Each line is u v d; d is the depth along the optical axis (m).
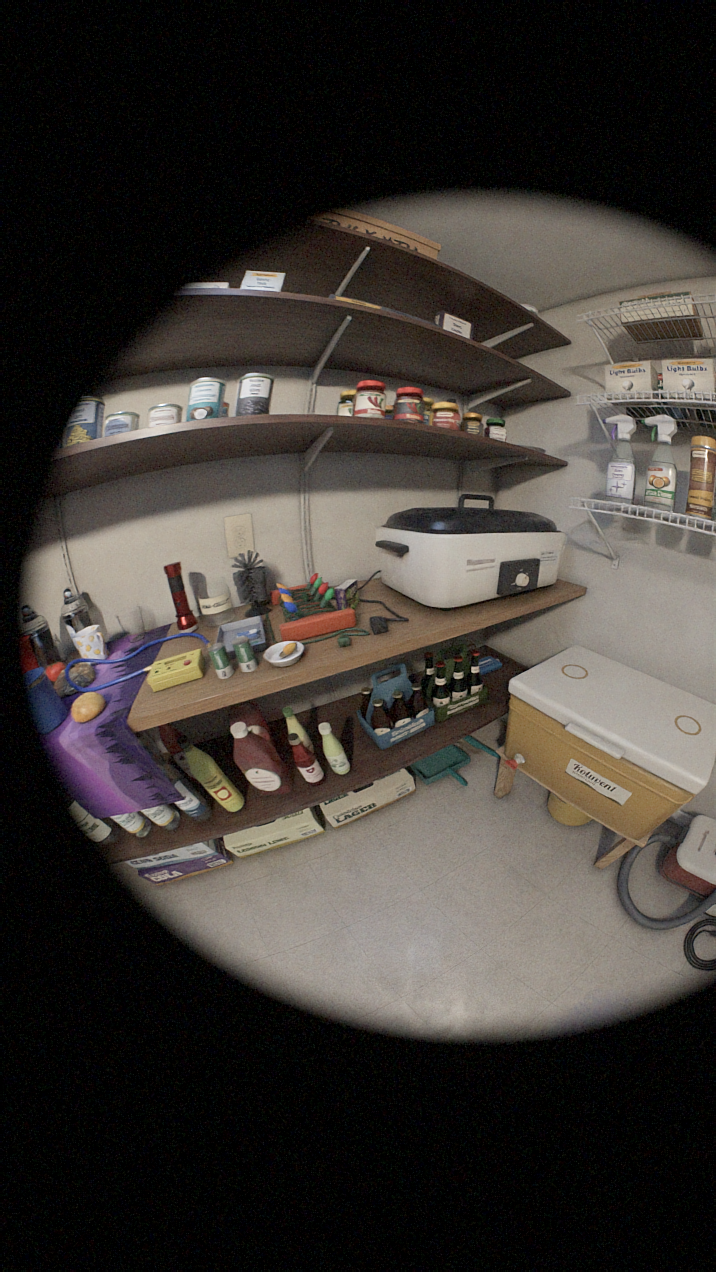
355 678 1.074
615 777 0.589
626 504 0.580
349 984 0.246
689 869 0.500
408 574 0.712
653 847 0.746
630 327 0.420
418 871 0.708
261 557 0.697
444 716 0.983
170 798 0.259
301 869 0.606
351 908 0.515
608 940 0.414
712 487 0.461
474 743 1.311
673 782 0.468
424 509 0.725
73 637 0.225
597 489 0.876
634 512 0.806
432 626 0.635
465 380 0.751
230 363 0.355
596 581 0.982
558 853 0.793
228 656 0.418
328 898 0.529
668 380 0.398
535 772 0.821
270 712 0.851
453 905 0.588
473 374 0.699
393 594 0.825
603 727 0.610
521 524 0.751
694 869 0.490
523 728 0.807
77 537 0.245
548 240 0.281
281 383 0.504
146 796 0.220
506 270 0.449
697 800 0.767
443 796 1.059
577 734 0.627
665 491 0.541
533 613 1.239
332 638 0.550
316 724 0.882
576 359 0.720
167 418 0.267
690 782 0.436
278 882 0.523
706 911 0.393
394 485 0.907
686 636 0.771
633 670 0.850
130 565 0.399
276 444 0.494
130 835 0.228
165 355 0.194
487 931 0.495
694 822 0.667
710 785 0.728
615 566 0.906
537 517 0.821
